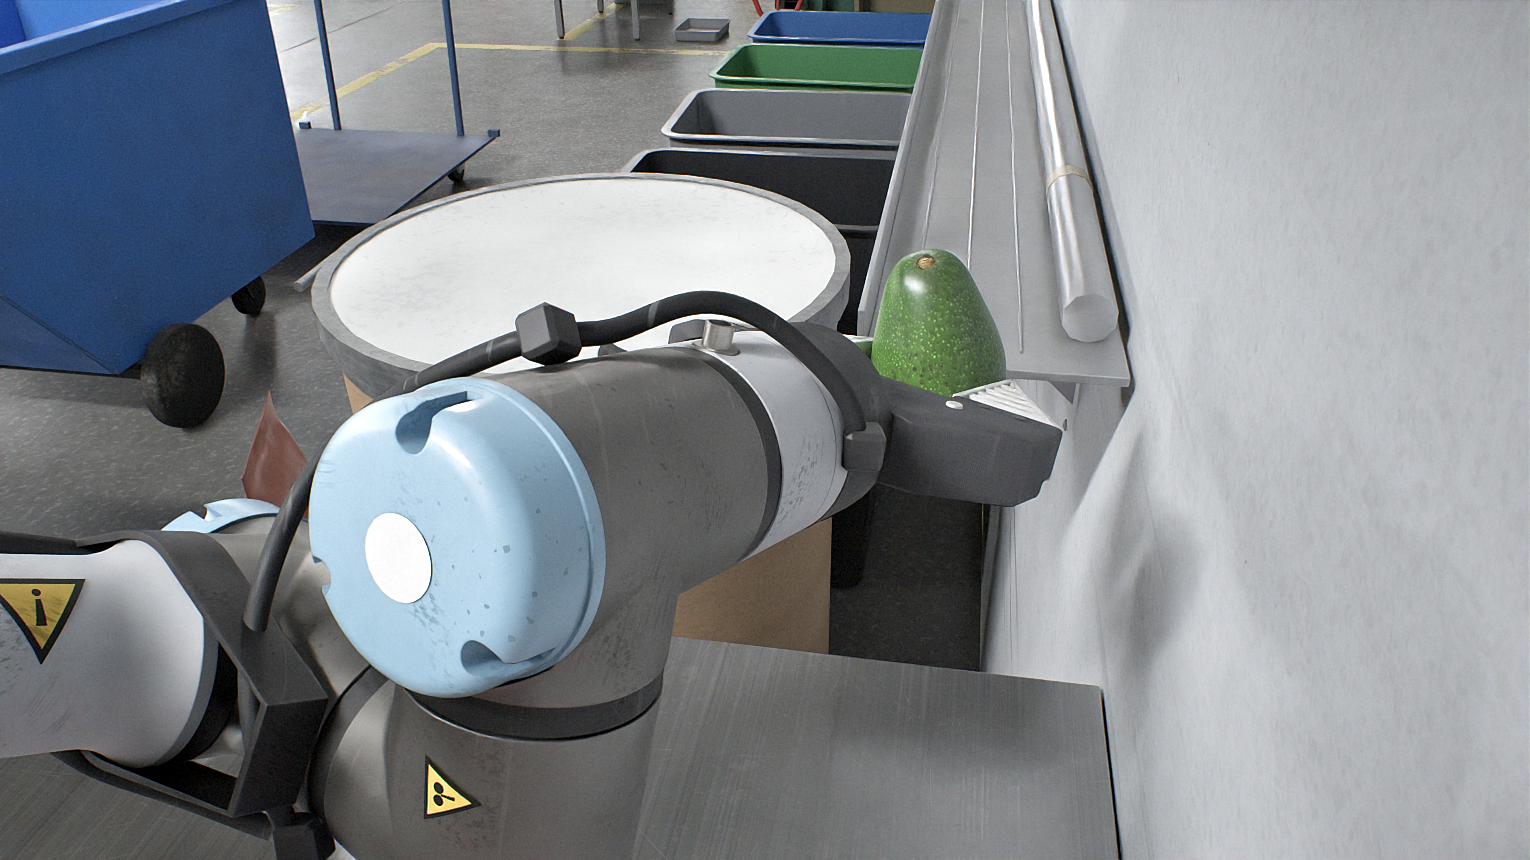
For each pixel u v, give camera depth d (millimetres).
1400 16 270
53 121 2198
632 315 268
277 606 296
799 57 2741
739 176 2008
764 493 270
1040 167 897
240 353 2950
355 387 1089
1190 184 500
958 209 816
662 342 1038
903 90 2402
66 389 2790
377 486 210
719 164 2004
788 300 1116
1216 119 459
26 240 2158
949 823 537
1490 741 199
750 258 1212
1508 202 209
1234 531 379
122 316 2426
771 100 2363
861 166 1958
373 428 208
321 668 280
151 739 277
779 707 605
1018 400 405
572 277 1173
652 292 1137
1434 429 232
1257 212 384
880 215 1997
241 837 536
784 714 600
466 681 208
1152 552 514
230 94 2719
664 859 522
